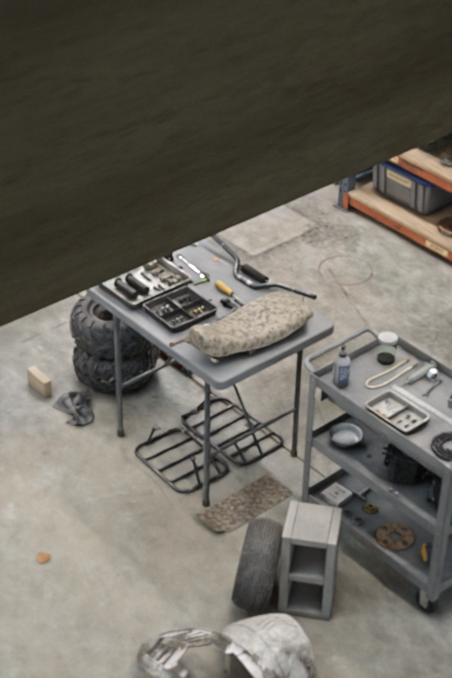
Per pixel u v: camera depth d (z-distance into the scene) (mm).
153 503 5564
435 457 4633
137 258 373
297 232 7318
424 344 6500
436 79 425
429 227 7151
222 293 5499
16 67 316
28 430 5929
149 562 5290
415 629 5033
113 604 5108
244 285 5549
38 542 5369
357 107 406
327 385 4957
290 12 368
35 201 339
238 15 356
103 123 342
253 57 367
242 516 5505
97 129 341
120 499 5579
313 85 388
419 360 5151
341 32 386
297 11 370
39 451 5815
